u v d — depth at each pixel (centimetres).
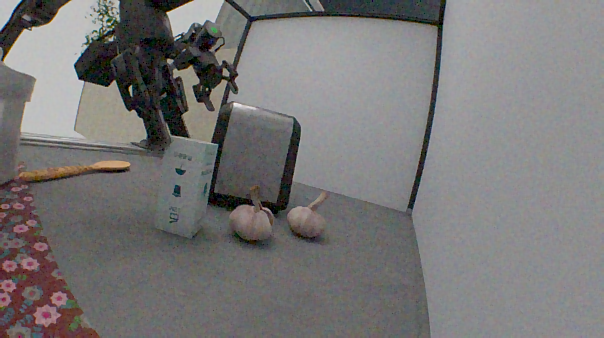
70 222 16.0
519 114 10.1
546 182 6.6
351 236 39.2
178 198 22.9
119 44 19.5
